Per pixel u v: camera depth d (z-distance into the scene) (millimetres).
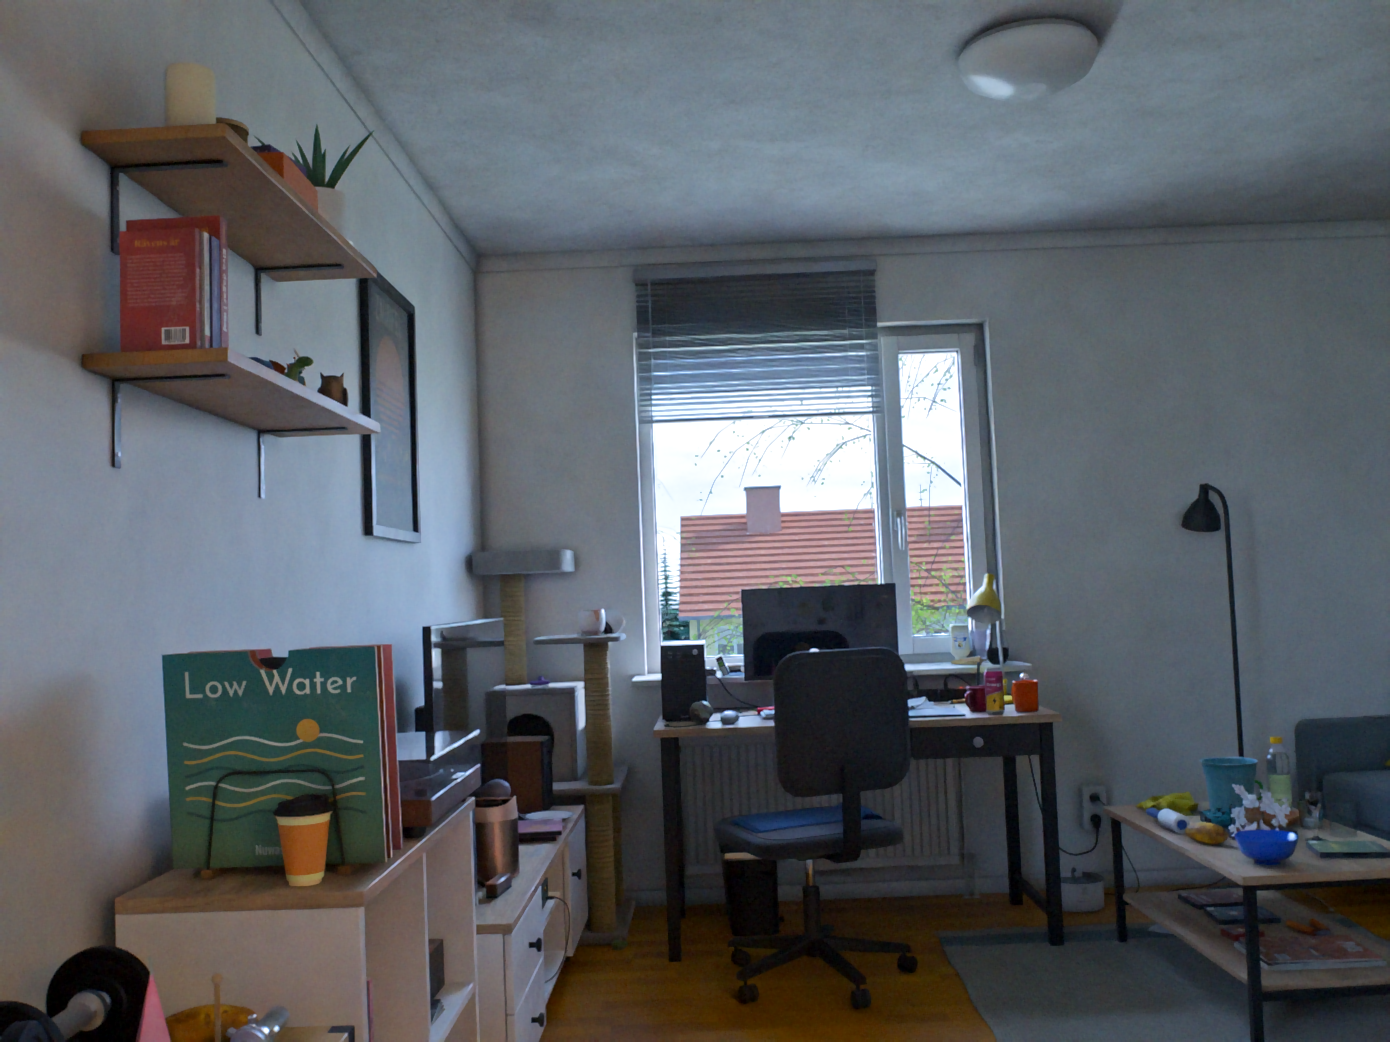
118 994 1416
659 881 4542
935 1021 3204
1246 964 2926
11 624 1499
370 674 1768
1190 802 3677
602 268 4676
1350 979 2921
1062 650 4566
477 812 2937
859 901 4470
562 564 4298
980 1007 3274
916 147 3685
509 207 4101
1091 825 4486
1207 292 4634
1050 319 4637
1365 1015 3080
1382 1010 3108
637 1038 3170
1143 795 4530
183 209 2010
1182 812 3689
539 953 2902
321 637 2692
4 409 1502
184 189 1915
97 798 1690
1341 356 4611
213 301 1758
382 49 2886
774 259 4668
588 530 4620
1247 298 4630
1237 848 3193
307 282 2691
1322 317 4621
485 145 3530
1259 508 4584
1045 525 4593
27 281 1565
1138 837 4522
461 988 2335
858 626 4239
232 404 2046
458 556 4179
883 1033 3134
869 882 4521
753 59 3027
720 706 4575
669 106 3302
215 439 2153
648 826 4554
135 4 1897
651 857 4547
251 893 1657
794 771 3329
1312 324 4620
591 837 4085
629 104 3277
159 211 1961
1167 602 4570
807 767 3341
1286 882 2897
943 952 3805
